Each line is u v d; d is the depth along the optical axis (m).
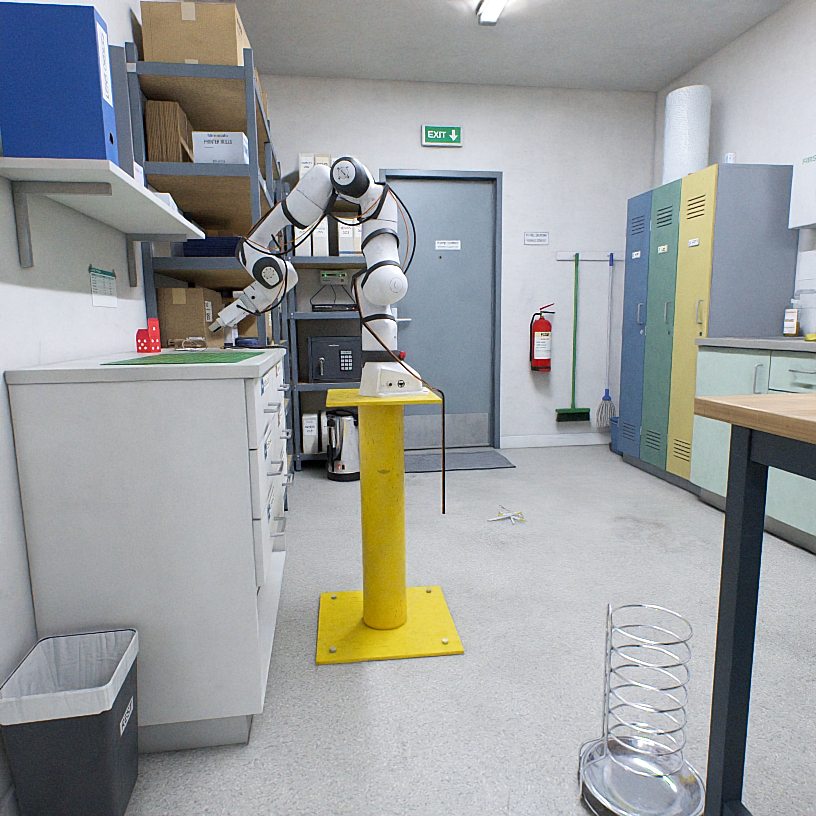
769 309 3.197
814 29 3.020
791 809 1.208
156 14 2.146
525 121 4.308
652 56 3.823
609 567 2.397
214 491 1.313
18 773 1.094
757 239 3.127
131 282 2.032
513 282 4.472
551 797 1.247
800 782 1.278
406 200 4.340
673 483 3.586
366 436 1.830
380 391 1.797
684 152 3.610
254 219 2.218
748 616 0.939
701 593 2.160
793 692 1.584
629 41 3.611
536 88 4.285
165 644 1.348
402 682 1.652
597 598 2.133
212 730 1.405
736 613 0.935
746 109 3.513
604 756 1.221
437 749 1.391
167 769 1.341
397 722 1.487
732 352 2.873
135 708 1.286
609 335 4.560
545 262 4.485
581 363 4.648
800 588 2.189
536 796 1.250
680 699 1.562
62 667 1.280
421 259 4.419
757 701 1.549
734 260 3.125
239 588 1.354
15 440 1.236
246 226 3.334
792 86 3.171
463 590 2.211
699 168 3.612
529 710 1.526
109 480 1.276
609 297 4.521
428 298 4.470
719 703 0.980
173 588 1.331
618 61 3.890
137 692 1.355
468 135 4.264
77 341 1.580
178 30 2.160
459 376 4.595
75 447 1.256
